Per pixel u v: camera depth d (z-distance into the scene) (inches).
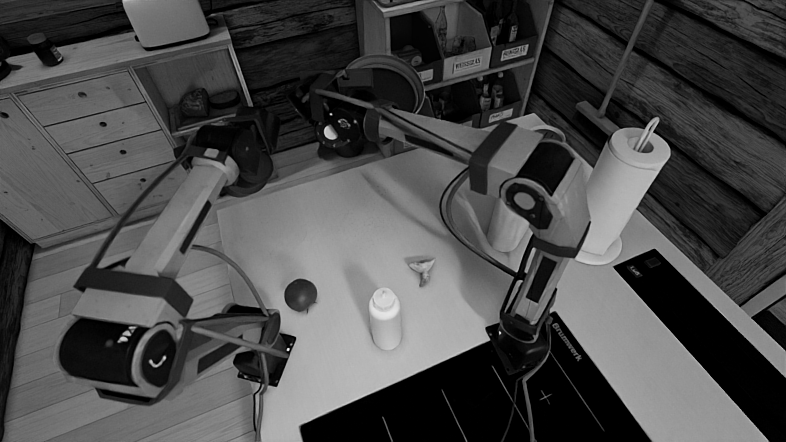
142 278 15.31
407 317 31.48
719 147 59.93
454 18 88.97
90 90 62.97
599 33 73.32
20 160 66.18
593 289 32.64
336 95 21.26
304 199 39.47
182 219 17.35
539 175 17.17
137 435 59.22
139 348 14.02
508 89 99.10
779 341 65.73
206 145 20.12
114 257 79.34
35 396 62.96
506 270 26.92
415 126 19.40
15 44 62.72
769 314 68.72
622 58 67.70
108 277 15.22
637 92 69.71
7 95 58.98
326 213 38.29
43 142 65.63
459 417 26.88
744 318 30.78
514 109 97.16
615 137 28.10
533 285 22.51
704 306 31.47
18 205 71.44
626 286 32.74
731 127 57.56
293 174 92.83
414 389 28.07
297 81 86.67
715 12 54.57
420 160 42.59
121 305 14.83
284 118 91.92
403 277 33.74
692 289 32.42
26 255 78.15
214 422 60.15
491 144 18.16
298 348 30.10
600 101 77.85
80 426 60.11
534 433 26.18
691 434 25.92
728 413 26.63
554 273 20.80
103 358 13.99
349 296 32.73
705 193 64.06
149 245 16.45
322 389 28.22
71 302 73.27
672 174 68.37
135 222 84.86
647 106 68.71
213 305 72.33
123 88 64.68
